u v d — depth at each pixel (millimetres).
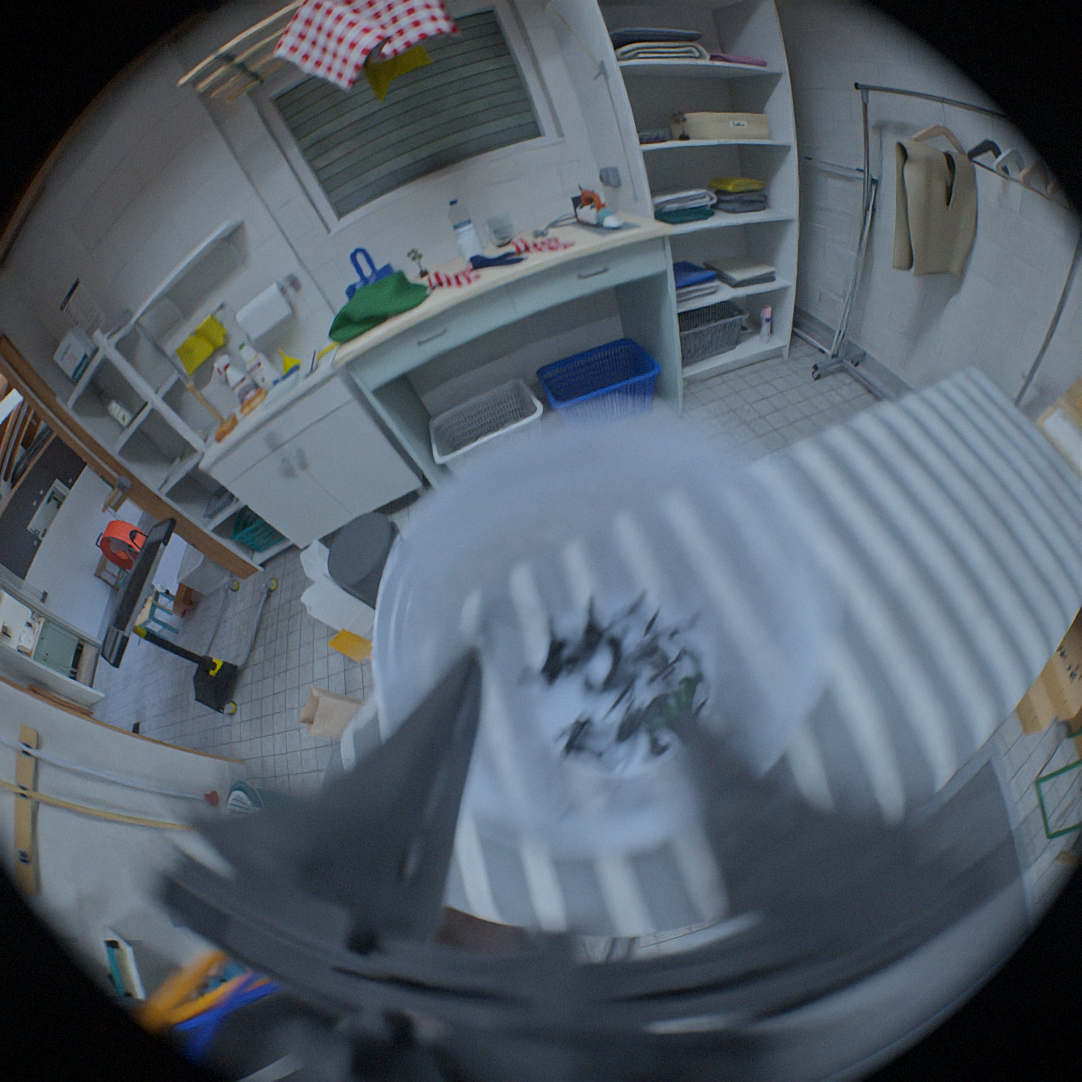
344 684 1429
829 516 323
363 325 1050
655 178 1170
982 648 191
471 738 86
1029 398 579
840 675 248
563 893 219
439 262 1332
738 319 1506
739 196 1072
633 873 217
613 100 707
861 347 1457
